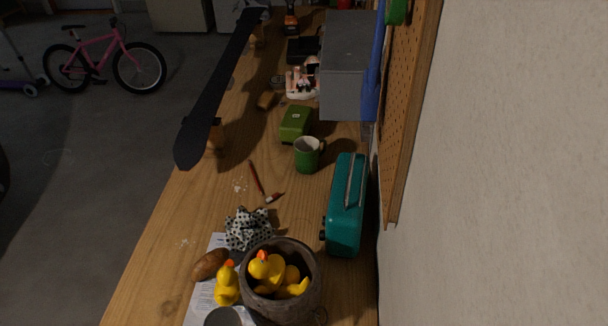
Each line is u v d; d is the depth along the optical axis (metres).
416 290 0.505
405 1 0.476
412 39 0.484
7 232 2.238
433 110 0.456
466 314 0.313
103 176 2.577
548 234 0.197
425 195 0.477
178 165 1.141
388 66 0.715
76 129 2.981
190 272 0.941
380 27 0.642
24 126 3.037
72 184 2.528
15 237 2.209
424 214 0.479
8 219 2.313
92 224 2.272
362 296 0.915
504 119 0.258
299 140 1.220
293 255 0.909
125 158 2.707
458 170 0.353
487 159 0.286
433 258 0.427
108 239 2.188
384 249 0.833
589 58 0.169
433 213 0.435
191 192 1.184
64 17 4.769
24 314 1.855
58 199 2.429
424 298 0.459
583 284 0.166
